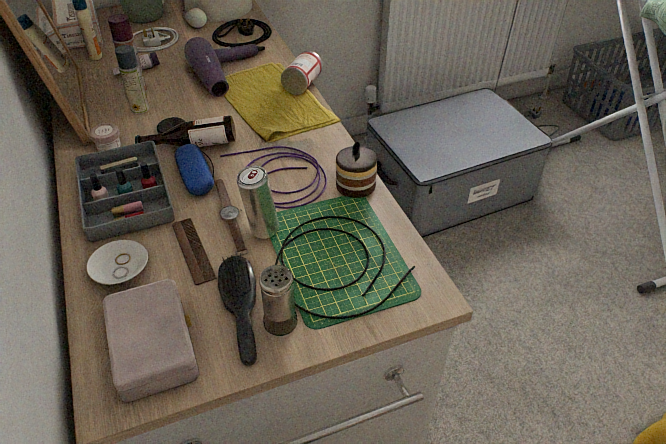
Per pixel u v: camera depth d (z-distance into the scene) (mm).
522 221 2233
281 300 900
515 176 2163
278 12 2128
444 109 2275
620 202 2313
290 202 1194
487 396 1700
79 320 983
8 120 1033
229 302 991
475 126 2187
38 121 1329
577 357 1796
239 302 989
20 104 1178
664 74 2921
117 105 1461
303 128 1383
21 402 700
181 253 1095
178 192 1221
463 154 2065
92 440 832
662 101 1965
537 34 2544
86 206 1148
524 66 2644
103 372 911
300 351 939
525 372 1758
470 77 2558
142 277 1052
